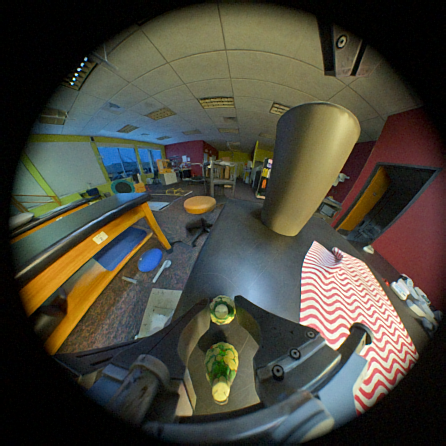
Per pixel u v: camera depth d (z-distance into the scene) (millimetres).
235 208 359
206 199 929
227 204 392
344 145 60
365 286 88
